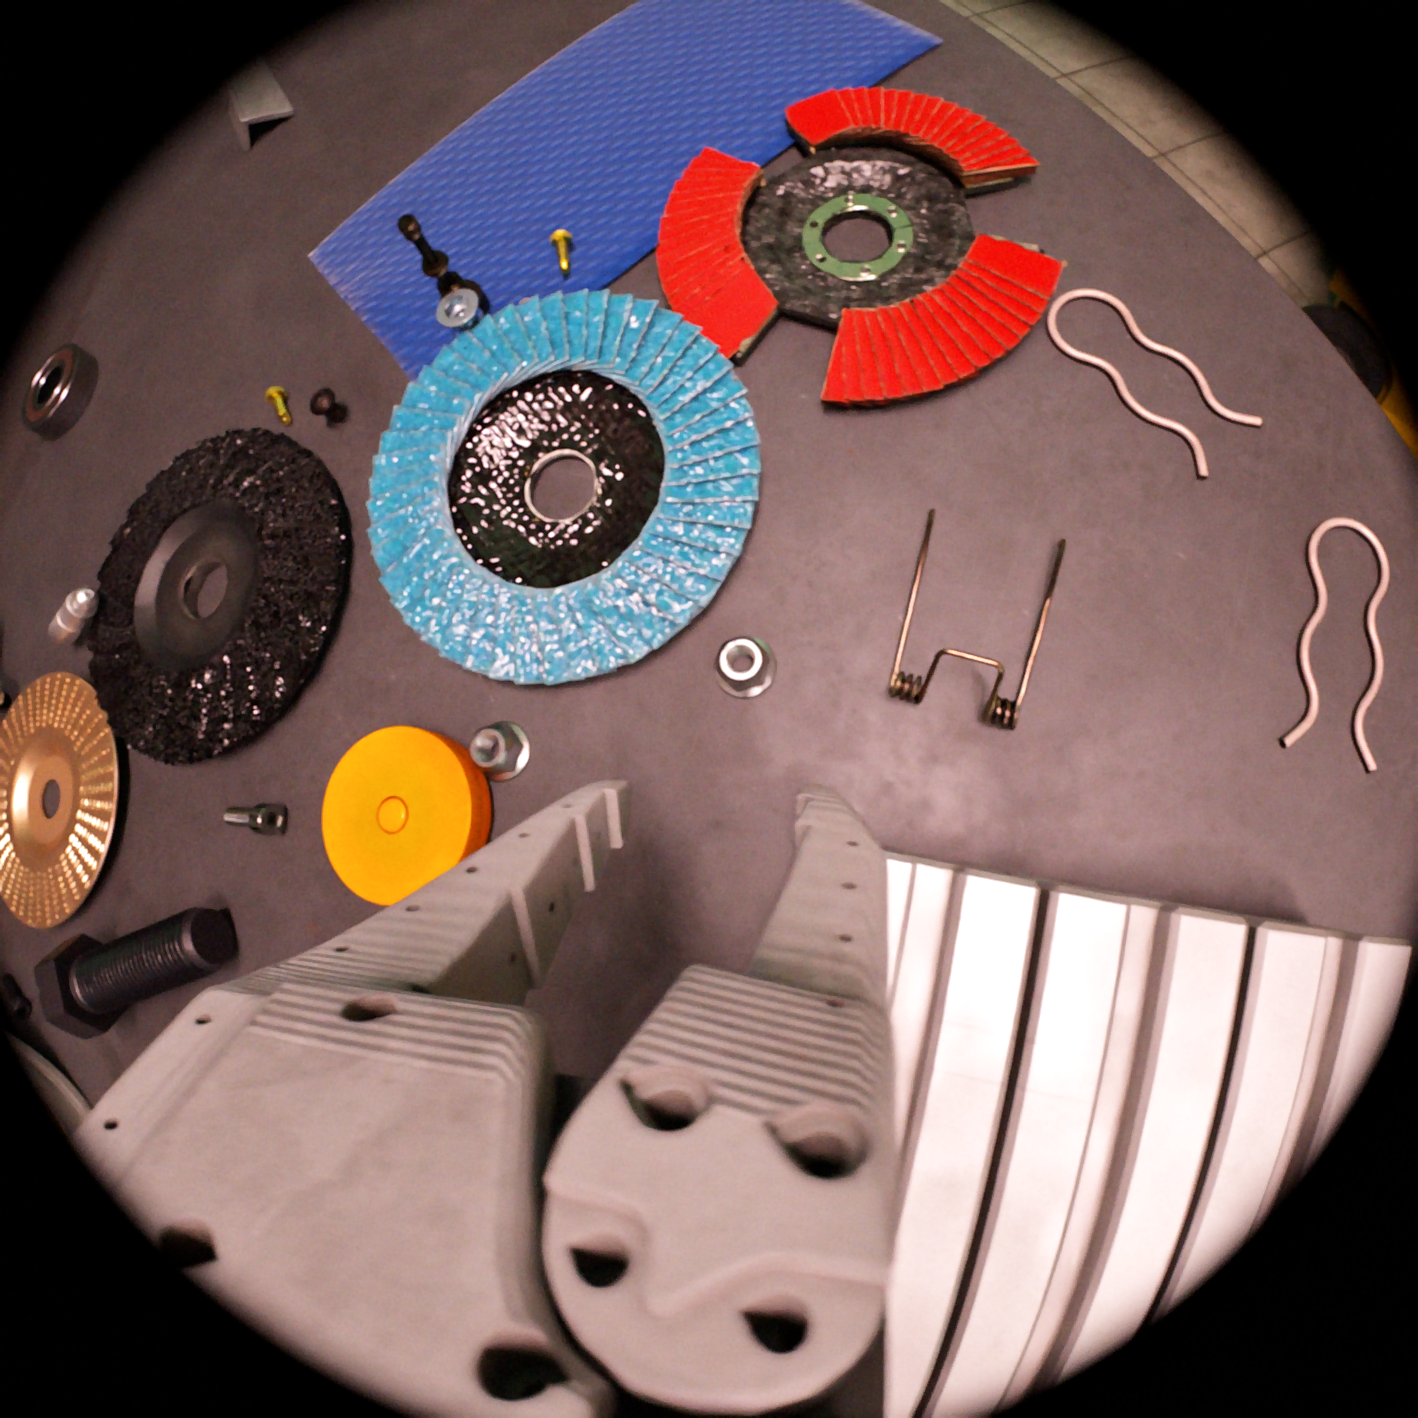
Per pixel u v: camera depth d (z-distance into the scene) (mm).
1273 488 167
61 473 267
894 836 171
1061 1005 121
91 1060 208
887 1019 51
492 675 190
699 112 226
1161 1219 109
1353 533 160
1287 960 113
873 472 190
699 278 200
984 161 190
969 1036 123
